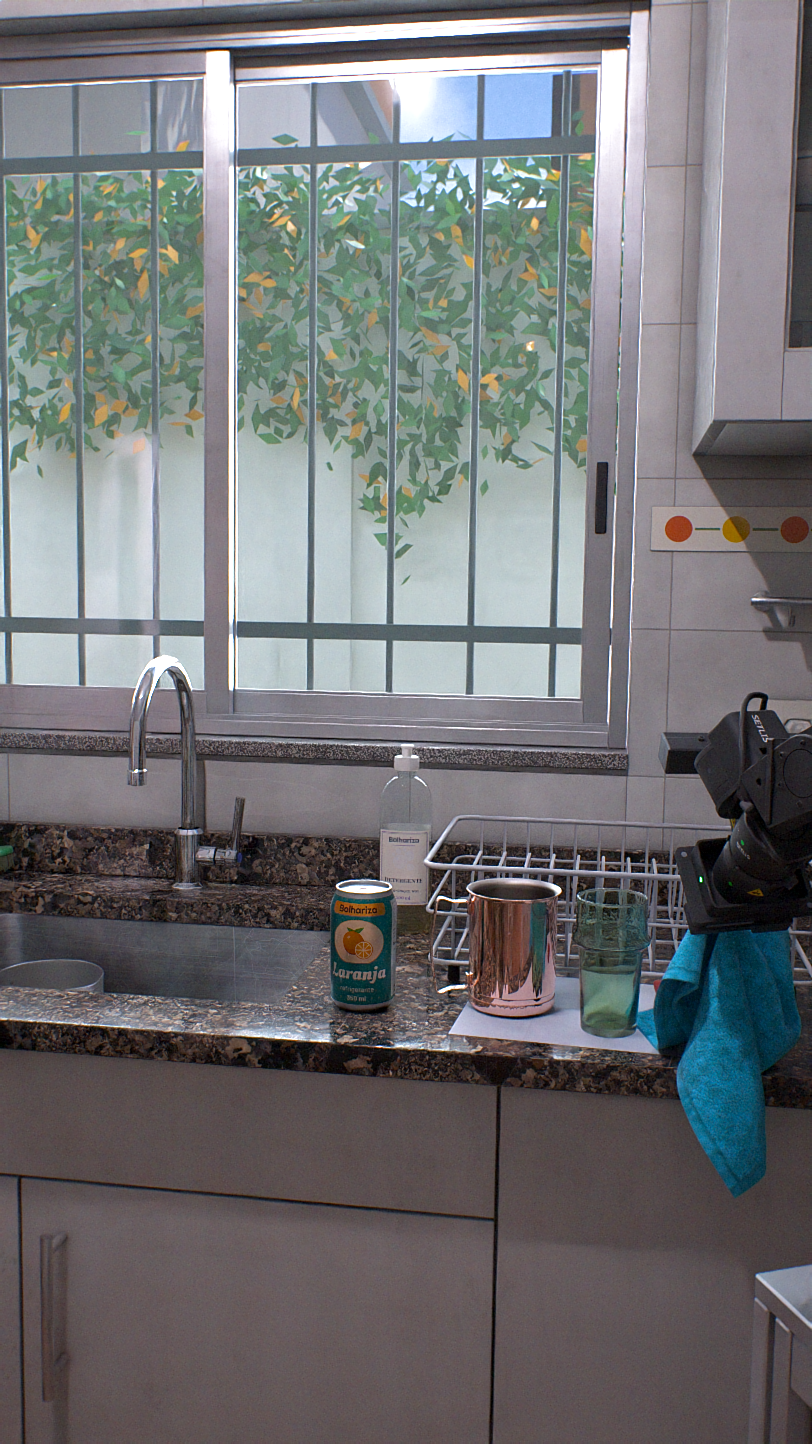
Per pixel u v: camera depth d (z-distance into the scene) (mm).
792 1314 774
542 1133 1163
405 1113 1182
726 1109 1048
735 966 1069
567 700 1793
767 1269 1143
